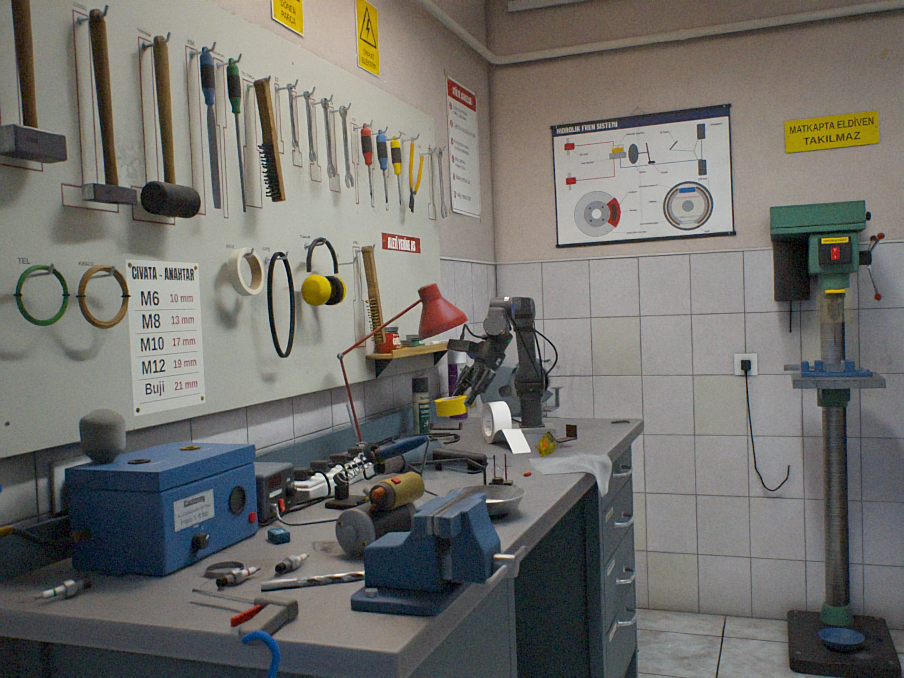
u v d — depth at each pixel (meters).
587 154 3.565
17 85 1.340
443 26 3.198
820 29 3.246
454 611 1.165
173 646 1.100
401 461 1.997
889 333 3.222
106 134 1.456
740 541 3.448
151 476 1.308
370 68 2.596
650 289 3.515
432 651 1.196
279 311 2.036
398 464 1.987
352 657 1.011
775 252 3.229
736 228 3.388
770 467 3.393
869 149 3.211
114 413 1.406
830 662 2.888
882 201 3.205
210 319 1.786
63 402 1.414
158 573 1.314
